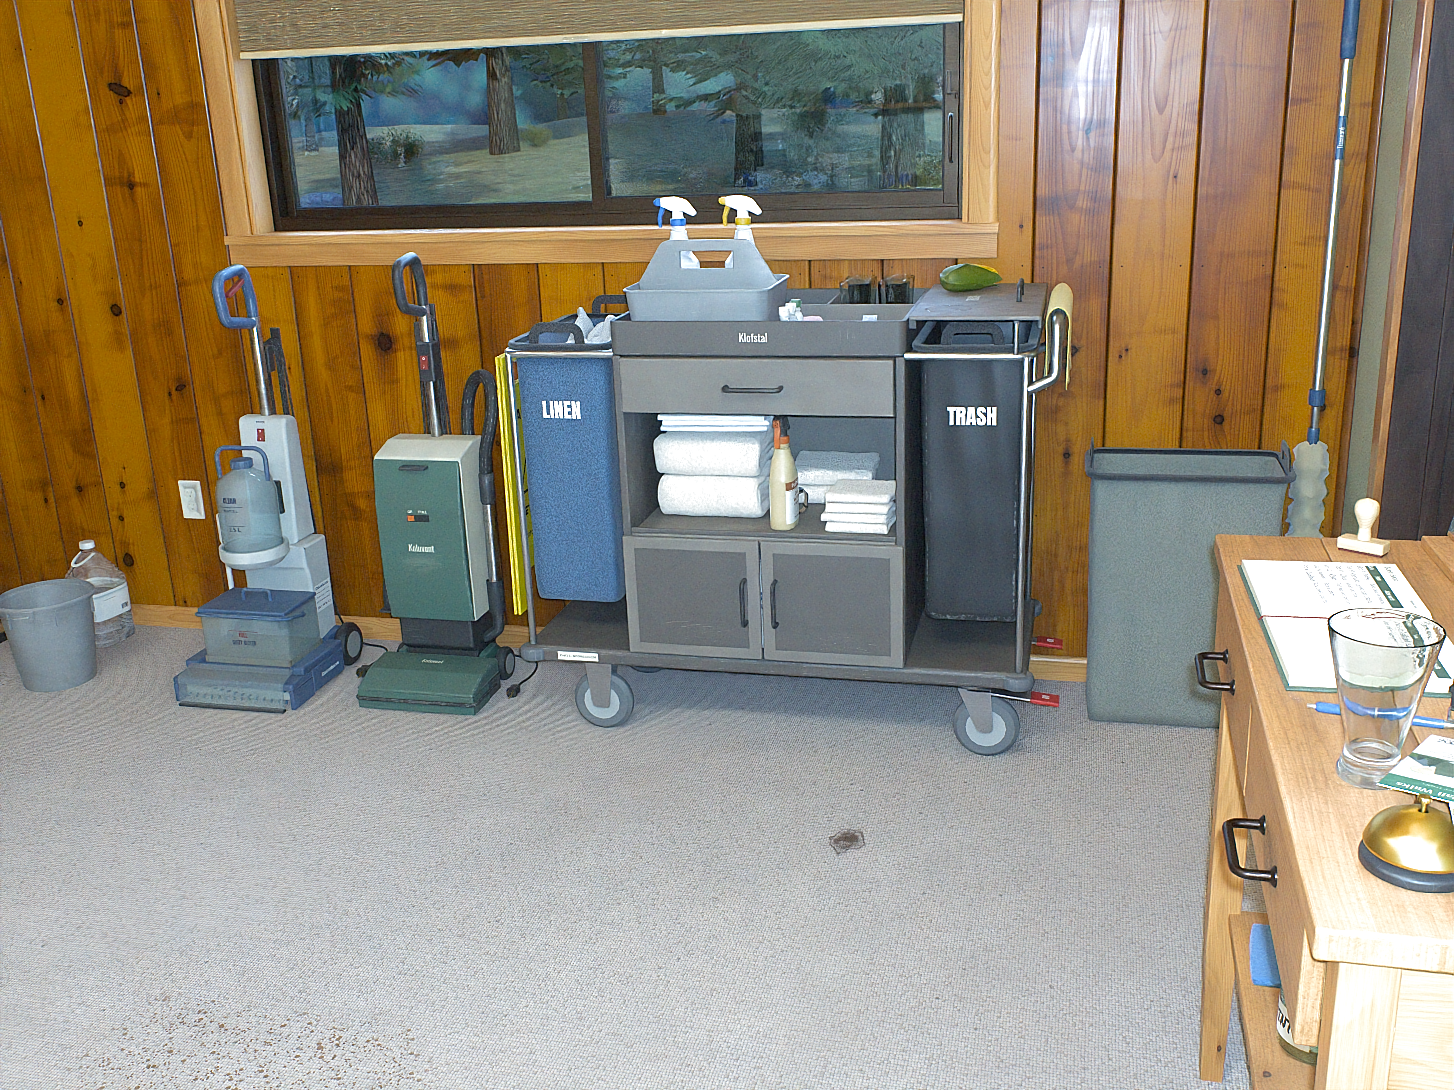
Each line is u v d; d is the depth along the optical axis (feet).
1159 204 10.510
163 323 12.919
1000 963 8.068
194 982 8.210
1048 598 11.656
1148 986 7.809
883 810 9.817
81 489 13.710
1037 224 10.769
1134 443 11.095
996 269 10.948
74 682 12.505
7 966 8.442
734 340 9.801
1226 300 10.602
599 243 11.624
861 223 11.147
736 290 9.771
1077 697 11.465
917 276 11.112
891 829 9.563
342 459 12.895
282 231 12.646
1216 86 10.173
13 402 13.593
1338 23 9.862
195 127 12.240
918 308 9.758
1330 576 5.676
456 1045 7.566
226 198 12.316
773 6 10.856
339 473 12.949
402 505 11.588
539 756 10.838
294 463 12.276
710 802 10.028
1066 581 11.573
